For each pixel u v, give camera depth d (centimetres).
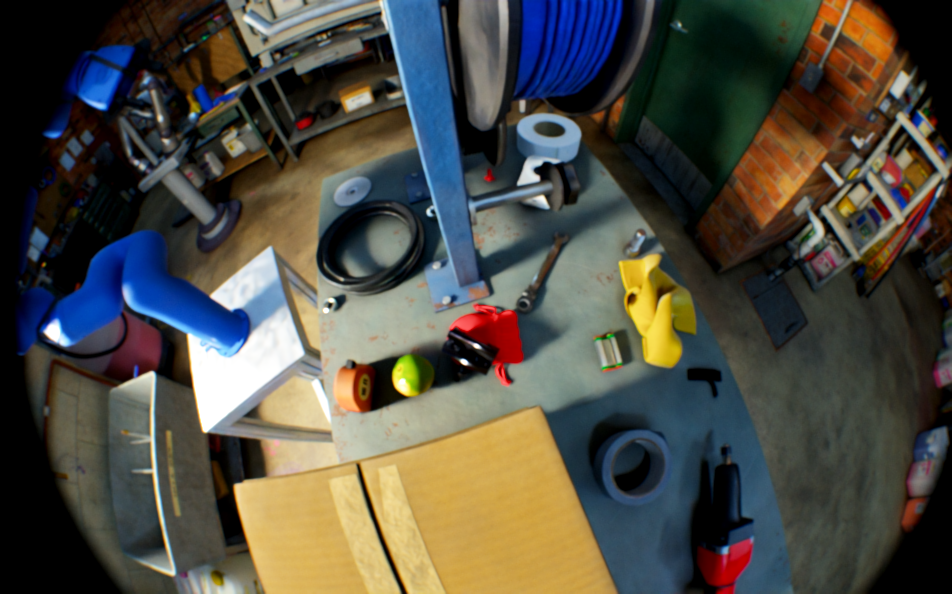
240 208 188.6
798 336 128.0
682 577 28.0
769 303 139.4
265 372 49.4
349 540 13.1
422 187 63.6
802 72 54.7
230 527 75.3
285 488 14.4
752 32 71.8
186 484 60.2
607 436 40.4
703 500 33.9
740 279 147.4
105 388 58.3
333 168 201.1
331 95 271.1
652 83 155.2
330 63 281.4
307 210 181.7
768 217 102.6
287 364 50.3
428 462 15.7
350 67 313.5
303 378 108.8
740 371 123.0
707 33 95.7
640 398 42.7
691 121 140.4
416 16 15.1
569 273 53.1
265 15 119.3
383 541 13.6
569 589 11.7
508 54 12.1
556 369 45.5
